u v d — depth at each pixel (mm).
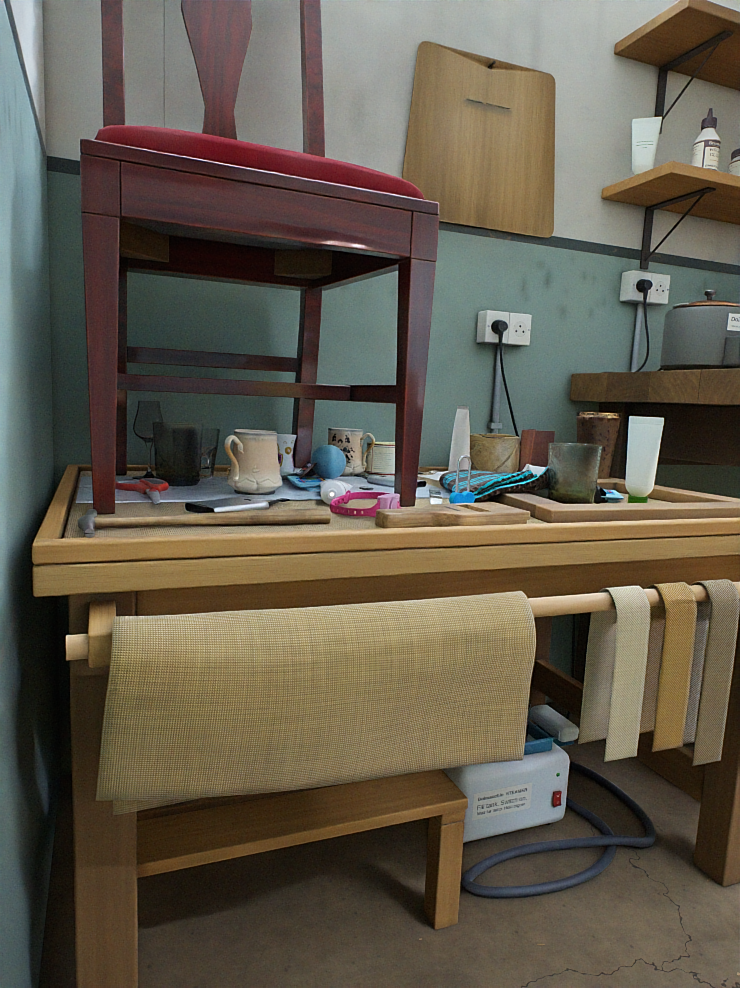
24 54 859
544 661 1622
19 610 731
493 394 1590
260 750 630
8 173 686
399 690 680
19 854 705
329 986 896
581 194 1599
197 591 741
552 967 942
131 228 1054
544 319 1611
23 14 853
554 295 1611
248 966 922
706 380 1280
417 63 1397
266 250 1193
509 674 740
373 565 750
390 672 673
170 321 1304
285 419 1416
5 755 616
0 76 638
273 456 1026
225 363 1239
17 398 736
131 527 758
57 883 1060
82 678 690
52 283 1221
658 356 1754
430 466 1557
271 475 1023
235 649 617
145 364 1299
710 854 1138
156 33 1223
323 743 653
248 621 642
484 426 1594
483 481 1078
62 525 738
